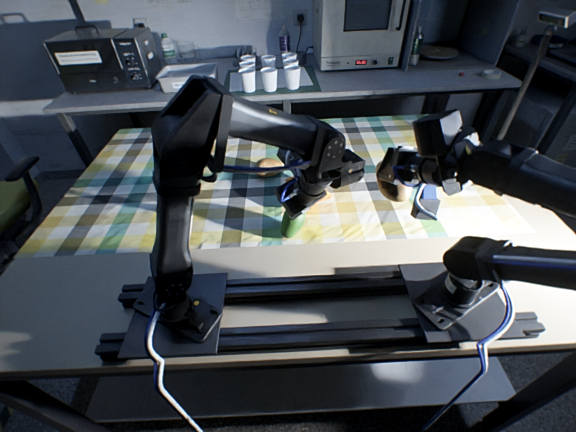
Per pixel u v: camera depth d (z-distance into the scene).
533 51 1.828
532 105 1.861
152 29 1.825
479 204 0.917
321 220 0.888
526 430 1.158
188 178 0.429
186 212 0.468
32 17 1.812
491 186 0.455
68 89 1.518
